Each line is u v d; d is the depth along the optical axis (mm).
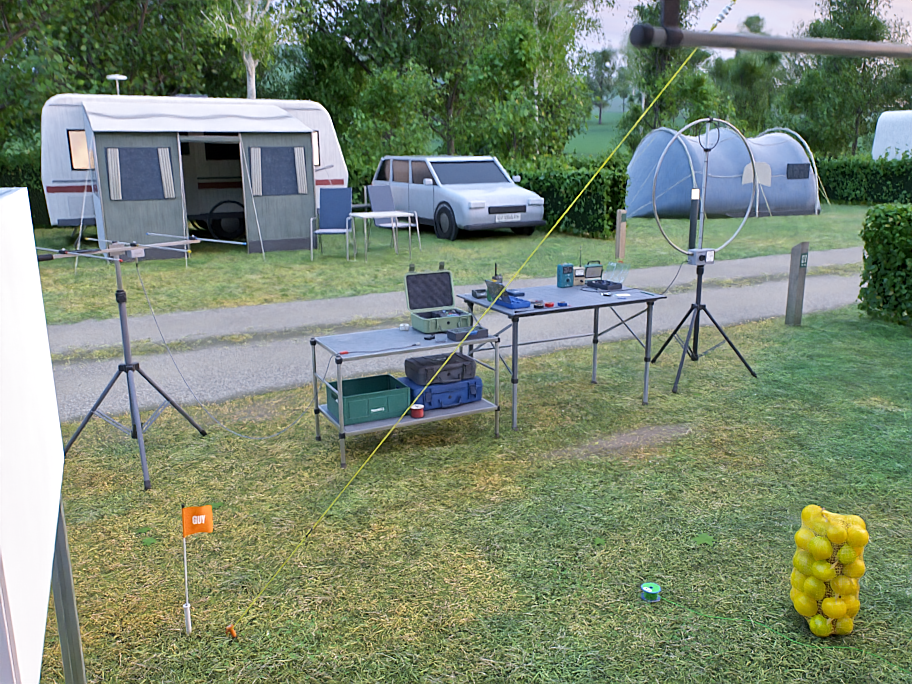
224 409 5010
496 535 3336
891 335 6757
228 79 35348
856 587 2661
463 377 4407
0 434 1019
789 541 3263
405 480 3900
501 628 2696
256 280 9901
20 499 1129
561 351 6335
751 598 2846
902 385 5337
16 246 1439
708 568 3066
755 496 3685
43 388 1624
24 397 1302
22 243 1546
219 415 4897
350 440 4438
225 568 3103
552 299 4728
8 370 1155
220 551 3235
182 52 25465
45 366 1720
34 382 1473
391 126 20792
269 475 3976
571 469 4016
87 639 2652
